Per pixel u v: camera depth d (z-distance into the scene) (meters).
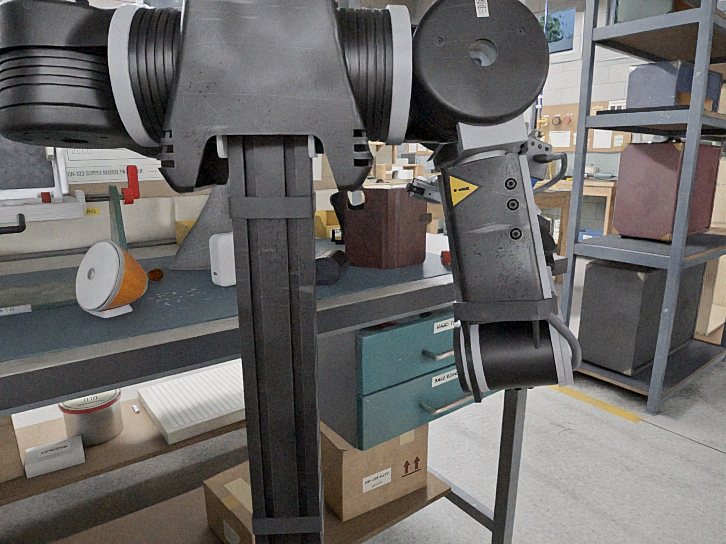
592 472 1.710
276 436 0.404
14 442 1.359
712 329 2.889
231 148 0.347
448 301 0.835
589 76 2.127
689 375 2.306
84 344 0.540
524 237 0.336
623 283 2.231
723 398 2.229
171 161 0.351
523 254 0.336
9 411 0.518
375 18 0.328
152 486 1.638
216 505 1.147
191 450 1.852
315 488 0.418
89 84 0.322
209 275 0.869
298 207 0.358
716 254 2.217
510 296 0.341
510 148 0.358
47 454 1.420
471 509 1.318
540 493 1.605
